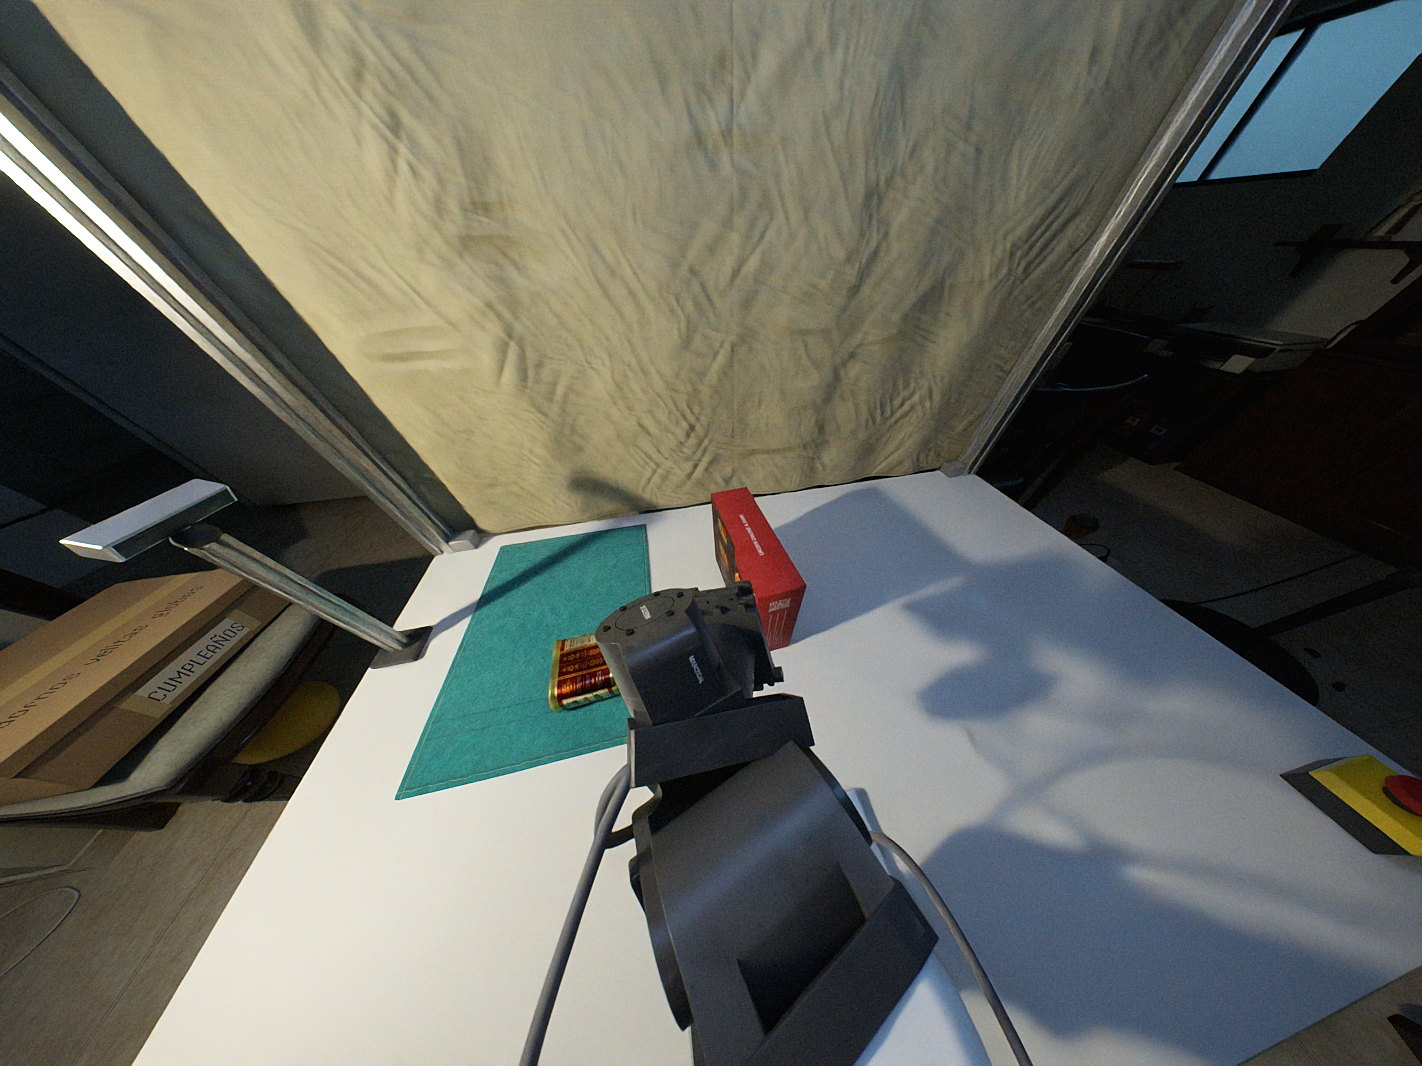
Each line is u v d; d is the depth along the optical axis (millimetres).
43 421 1870
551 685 444
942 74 399
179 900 749
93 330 1190
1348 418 1446
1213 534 1577
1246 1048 268
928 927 101
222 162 334
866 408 722
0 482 1726
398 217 385
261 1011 289
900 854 212
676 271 476
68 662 616
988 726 445
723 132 393
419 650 534
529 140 369
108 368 1271
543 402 569
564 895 337
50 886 769
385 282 424
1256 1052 267
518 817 383
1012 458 1115
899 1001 91
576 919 114
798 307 547
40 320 1149
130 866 792
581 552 699
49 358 1222
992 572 643
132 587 770
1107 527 1625
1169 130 465
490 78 337
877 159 437
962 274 572
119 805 601
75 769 541
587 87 349
